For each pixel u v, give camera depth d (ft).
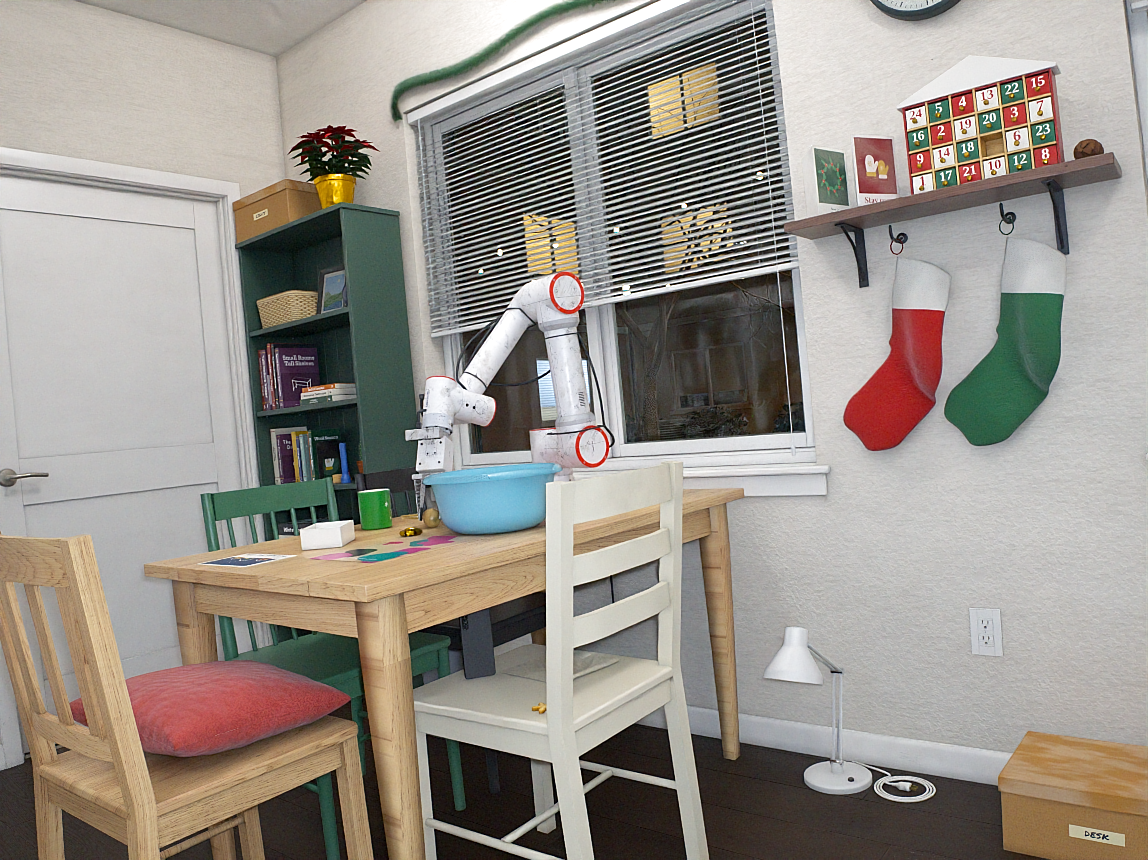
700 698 8.290
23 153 9.285
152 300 10.673
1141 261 5.731
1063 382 6.107
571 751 4.783
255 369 11.363
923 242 6.665
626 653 8.822
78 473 9.825
